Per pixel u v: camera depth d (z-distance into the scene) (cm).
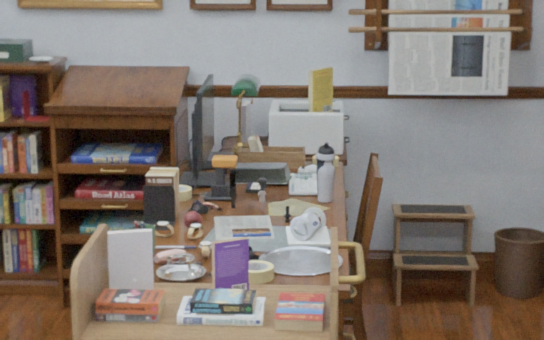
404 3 525.5
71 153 540.6
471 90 520.7
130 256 320.7
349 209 565.0
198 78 551.8
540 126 549.5
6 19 549.2
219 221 408.1
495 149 553.5
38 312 525.5
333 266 286.5
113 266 320.4
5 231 547.1
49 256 575.7
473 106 548.6
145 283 323.7
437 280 568.3
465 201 561.0
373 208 411.4
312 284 342.0
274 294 322.1
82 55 551.8
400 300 540.0
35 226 542.1
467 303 536.4
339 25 541.7
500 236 556.1
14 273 550.3
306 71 548.2
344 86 547.3
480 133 551.8
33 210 543.7
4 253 550.4
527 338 494.6
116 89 522.3
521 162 554.5
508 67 542.9
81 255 294.9
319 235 386.9
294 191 444.0
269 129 510.1
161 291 308.2
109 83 528.7
